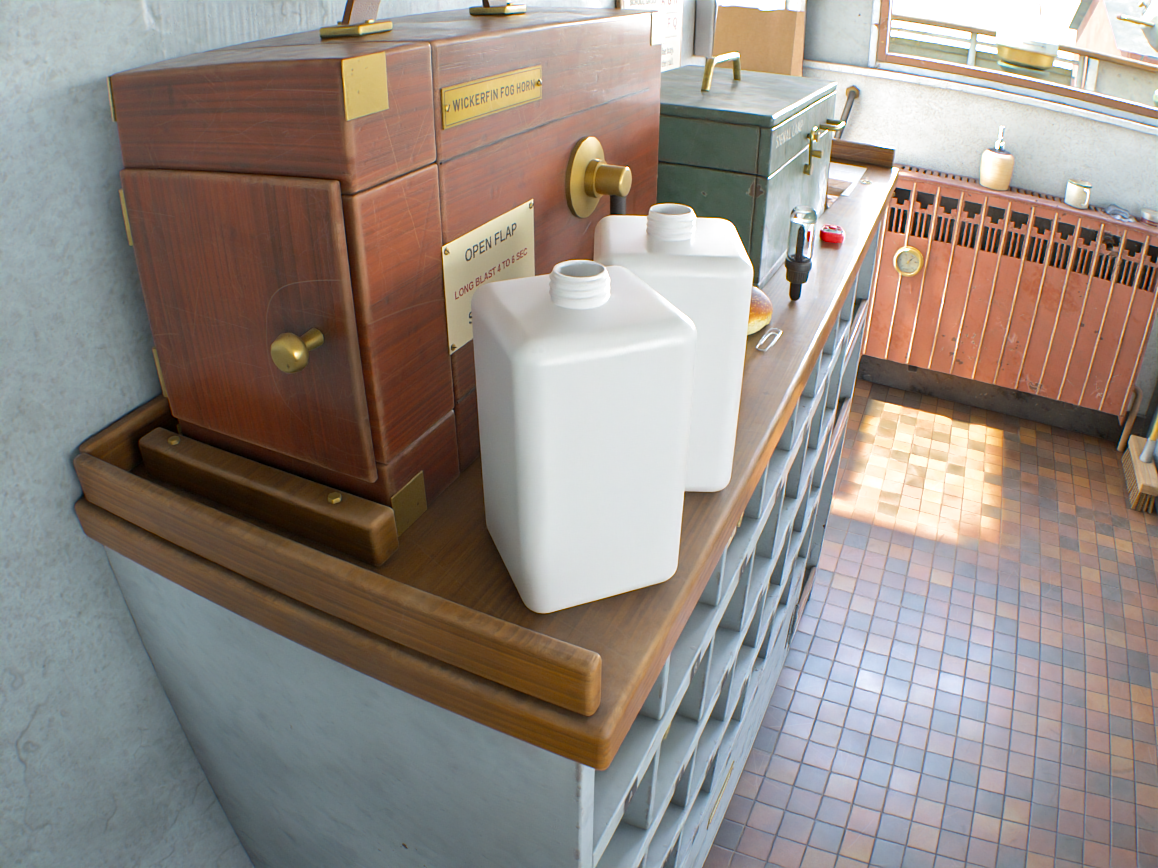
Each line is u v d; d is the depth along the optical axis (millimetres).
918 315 2358
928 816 1302
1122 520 2009
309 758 537
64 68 409
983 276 2211
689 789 805
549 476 372
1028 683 1549
